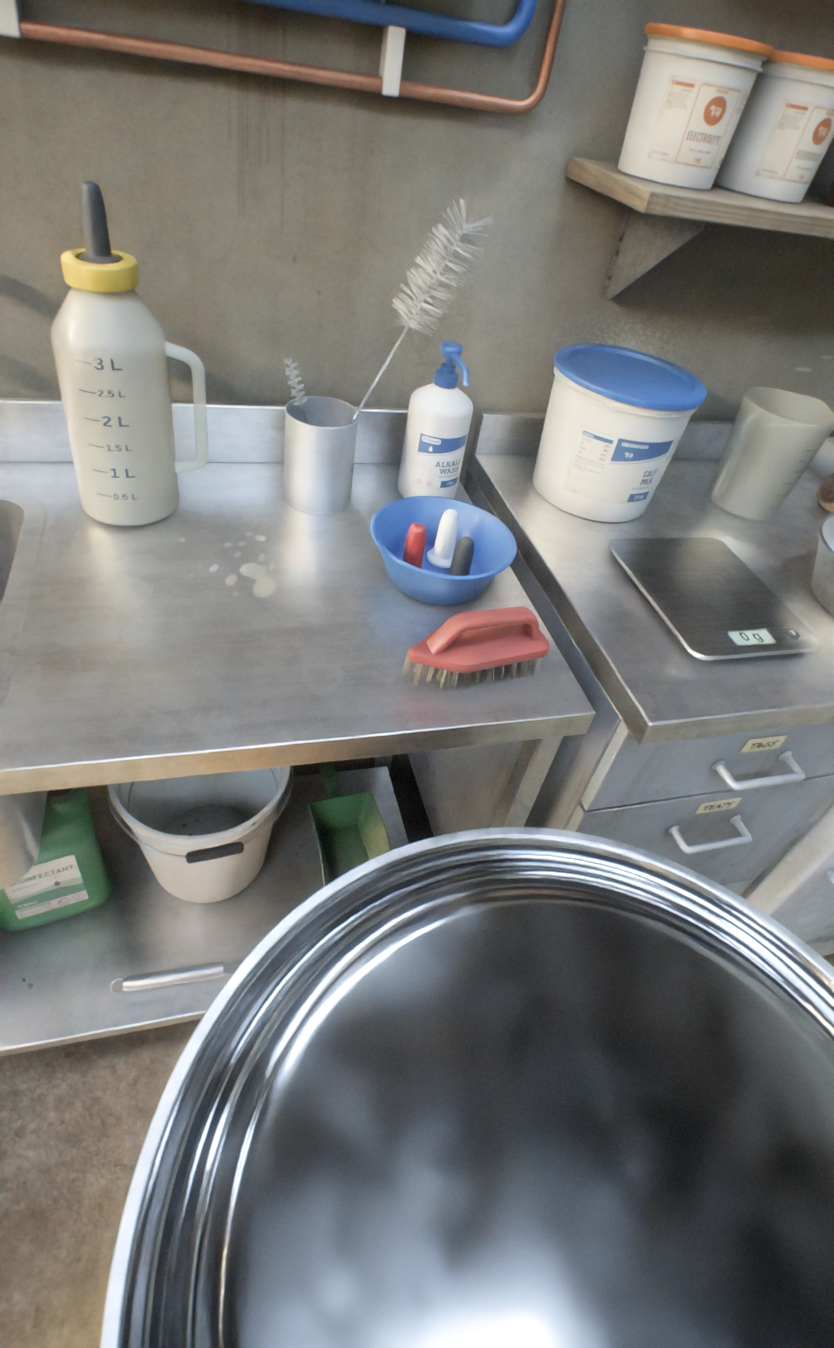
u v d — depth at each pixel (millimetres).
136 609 788
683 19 829
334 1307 365
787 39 869
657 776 874
